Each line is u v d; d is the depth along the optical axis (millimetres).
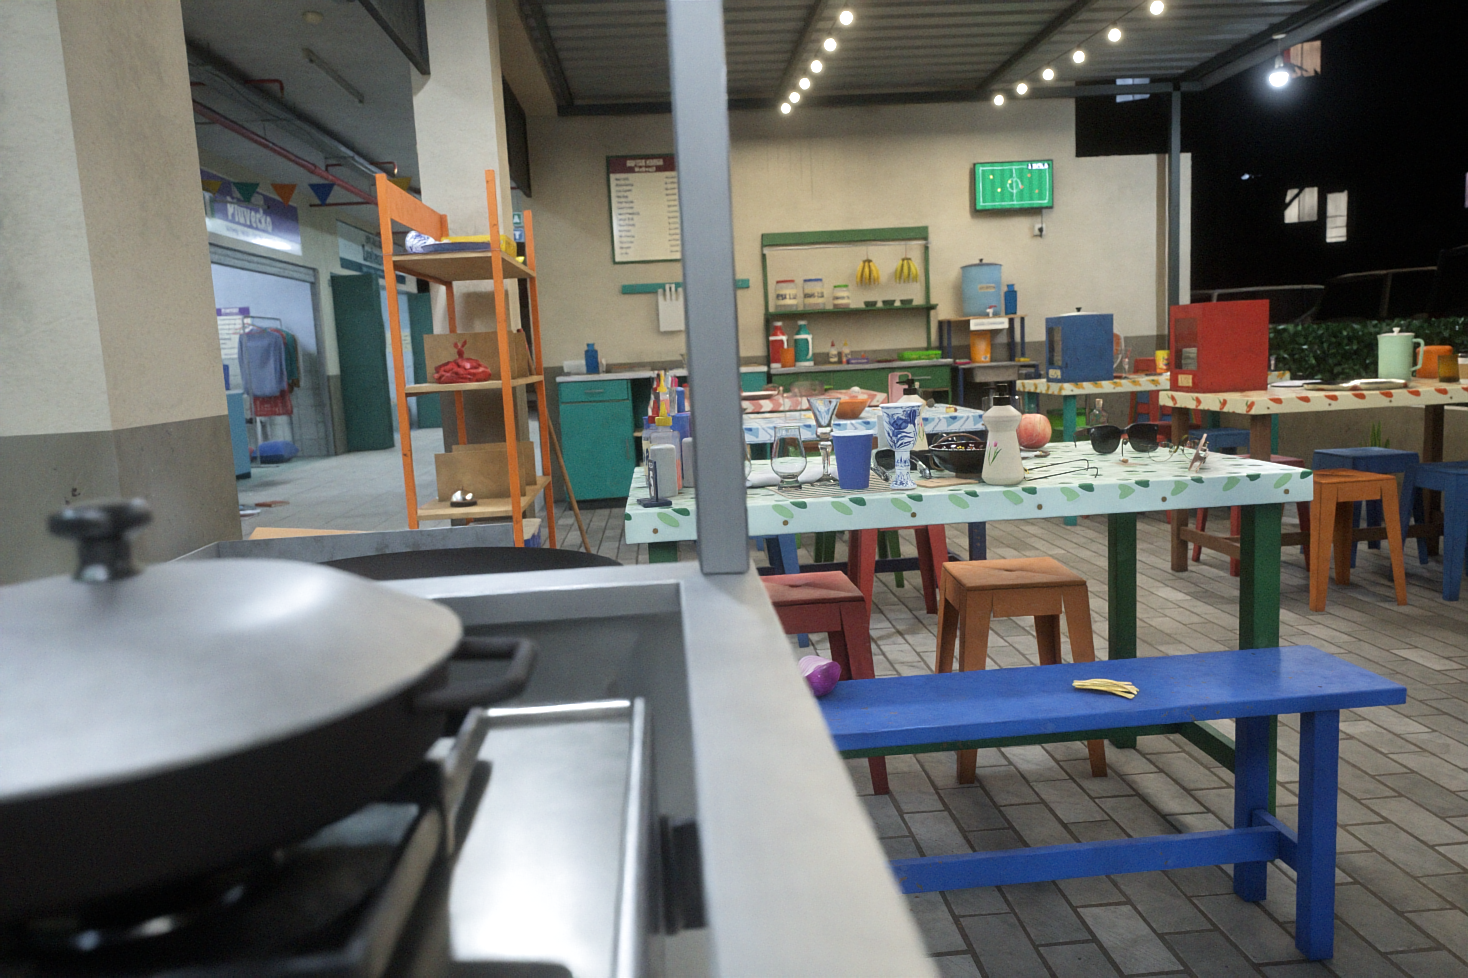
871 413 3896
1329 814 1630
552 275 7214
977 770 2459
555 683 683
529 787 498
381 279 14953
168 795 315
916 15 5622
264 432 12535
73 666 331
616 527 6210
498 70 4215
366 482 9376
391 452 12539
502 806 478
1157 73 7139
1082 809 2231
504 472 3515
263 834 337
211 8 5731
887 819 2235
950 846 2099
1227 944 1721
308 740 344
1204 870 1955
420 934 374
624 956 340
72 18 1075
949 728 1547
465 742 488
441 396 4152
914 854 2076
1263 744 1802
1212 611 3721
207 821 323
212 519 1333
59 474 1106
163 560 1198
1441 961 1644
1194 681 1677
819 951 246
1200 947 1717
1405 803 2182
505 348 3166
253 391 11690
